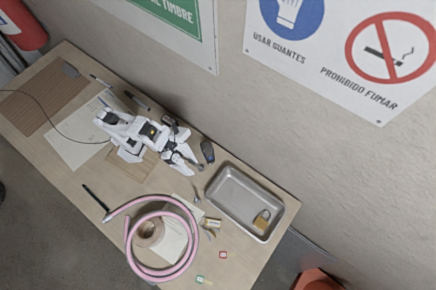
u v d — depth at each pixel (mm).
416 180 384
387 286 897
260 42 366
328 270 1355
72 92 954
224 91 554
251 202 761
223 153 835
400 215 487
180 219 706
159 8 447
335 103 368
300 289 1358
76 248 1546
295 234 1087
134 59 760
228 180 791
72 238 1572
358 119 363
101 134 878
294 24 306
